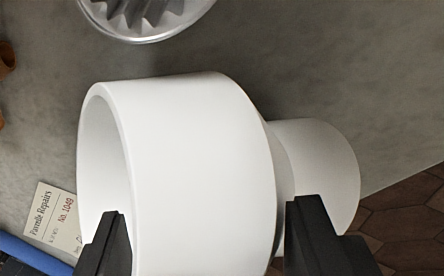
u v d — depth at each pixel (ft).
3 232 1.037
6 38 0.584
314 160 0.421
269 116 0.531
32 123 0.697
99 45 0.538
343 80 0.470
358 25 0.427
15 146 0.763
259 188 0.346
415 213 3.681
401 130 0.493
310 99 0.497
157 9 0.375
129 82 0.417
